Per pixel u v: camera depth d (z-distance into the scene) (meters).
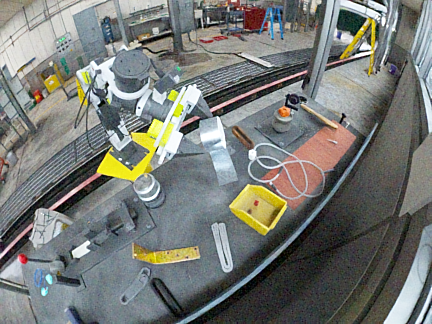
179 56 3.760
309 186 0.624
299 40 4.898
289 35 5.285
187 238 0.530
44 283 0.337
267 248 0.504
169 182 0.653
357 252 0.306
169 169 0.689
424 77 0.652
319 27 1.217
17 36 1.592
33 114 3.109
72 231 0.517
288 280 0.598
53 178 1.741
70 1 2.328
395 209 0.267
